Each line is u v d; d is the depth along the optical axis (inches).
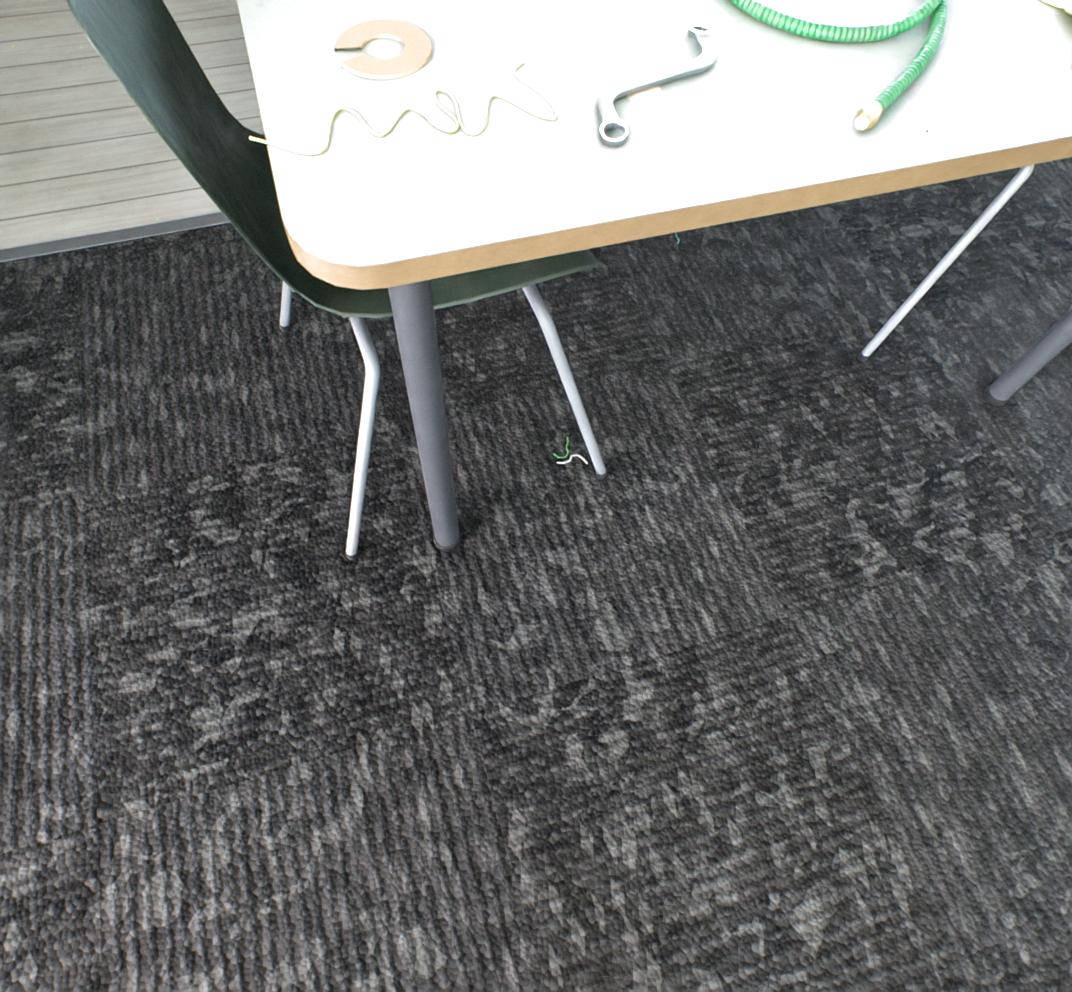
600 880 36.42
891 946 35.63
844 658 42.34
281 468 46.48
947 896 36.76
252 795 37.51
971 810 38.73
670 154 21.99
